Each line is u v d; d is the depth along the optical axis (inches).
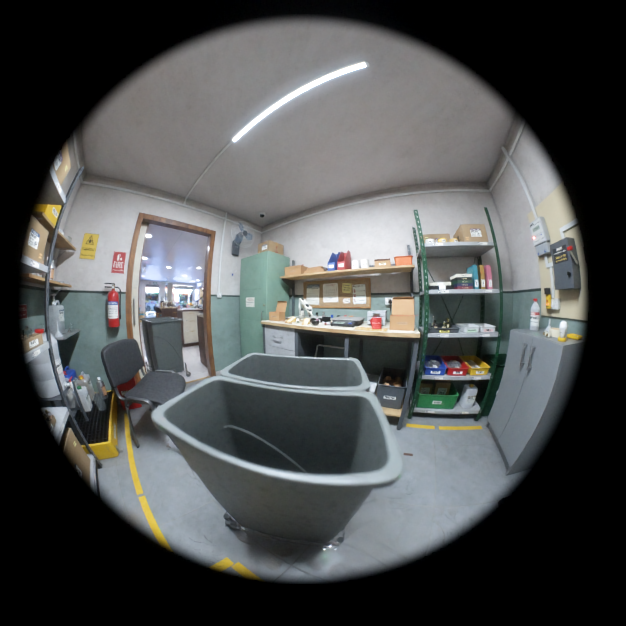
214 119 24.21
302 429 15.22
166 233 94.46
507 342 30.00
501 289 25.72
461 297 44.91
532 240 14.59
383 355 63.50
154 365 55.51
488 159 19.20
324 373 25.88
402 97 15.36
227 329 87.26
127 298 42.02
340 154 44.10
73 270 19.18
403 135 29.00
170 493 10.09
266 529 6.66
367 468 8.70
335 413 14.58
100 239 28.68
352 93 18.52
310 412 15.15
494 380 25.31
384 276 64.30
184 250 140.14
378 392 45.27
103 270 31.89
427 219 51.80
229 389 16.63
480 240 30.31
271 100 21.73
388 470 4.96
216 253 80.93
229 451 15.30
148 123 14.47
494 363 25.53
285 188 66.79
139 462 13.21
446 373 37.80
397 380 51.49
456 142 21.74
